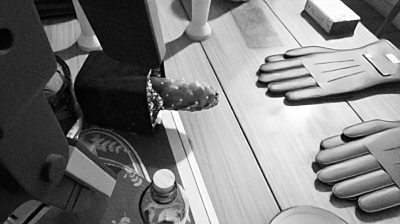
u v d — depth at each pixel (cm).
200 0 47.4
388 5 219.3
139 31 10.0
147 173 34.2
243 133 39.4
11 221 20.2
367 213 33.0
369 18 221.0
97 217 29.2
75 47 48.1
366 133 39.2
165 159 35.6
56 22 52.2
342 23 55.0
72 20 52.9
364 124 40.1
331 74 46.4
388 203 33.1
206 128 39.2
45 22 51.9
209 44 51.3
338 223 30.3
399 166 36.0
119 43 10.9
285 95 44.4
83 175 7.5
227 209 32.1
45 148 5.6
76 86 33.6
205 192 33.2
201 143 37.5
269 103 43.1
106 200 30.5
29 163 5.2
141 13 9.1
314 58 48.8
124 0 8.8
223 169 35.3
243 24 56.2
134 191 32.6
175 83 35.8
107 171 8.9
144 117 34.4
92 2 9.3
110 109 34.6
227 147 37.4
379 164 36.2
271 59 49.1
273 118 41.2
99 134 37.2
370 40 55.9
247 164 36.0
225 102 42.5
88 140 25.4
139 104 33.1
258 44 52.4
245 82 45.6
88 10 9.7
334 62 48.2
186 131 38.6
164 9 57.6
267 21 57.5
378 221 32.5
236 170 35.4
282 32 55.4
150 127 35.4
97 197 28.0
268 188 34.1
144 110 33.6
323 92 44.1
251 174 35.1
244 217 31.7
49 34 49.8
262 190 33.9
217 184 34.0
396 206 33.1
